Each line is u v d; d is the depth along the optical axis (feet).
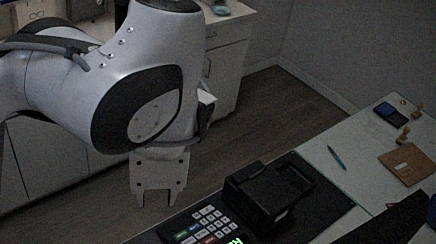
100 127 1.094
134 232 7.322
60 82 1.126
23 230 7.109
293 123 9.986
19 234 7.039
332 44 10.071
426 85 8.330
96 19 6.923
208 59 7.746
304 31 10.647
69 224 7.310
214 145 9.153
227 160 8.847
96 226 7.337
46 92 1.162
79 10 6.575
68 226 7.276
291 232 3.885
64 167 7.244
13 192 6.809
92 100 1.073
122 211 7.635
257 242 3.773
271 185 3.788
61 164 7.146
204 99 1.662
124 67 1.099
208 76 7.976
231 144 9.226
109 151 1.181
